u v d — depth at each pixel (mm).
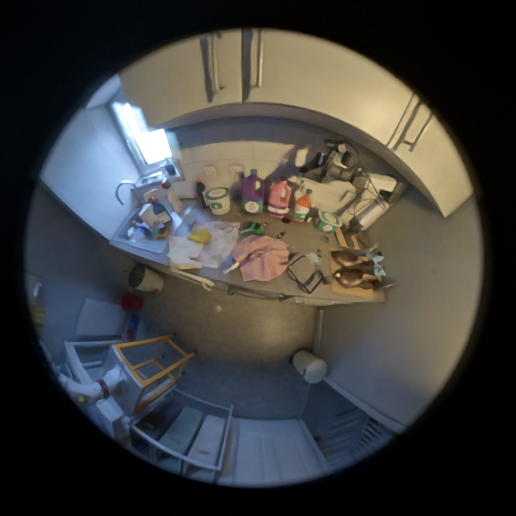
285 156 413
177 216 647
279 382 773
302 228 605
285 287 440
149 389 411
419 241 205
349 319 648
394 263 369
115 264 839
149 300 1138
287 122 261
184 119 161
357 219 447
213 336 1027
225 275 457
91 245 483
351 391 279
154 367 704
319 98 69
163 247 514
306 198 485
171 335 901
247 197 528
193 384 697
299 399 629
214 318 1129
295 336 1047
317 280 455
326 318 958
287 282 450
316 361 640
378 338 336
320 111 95
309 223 631
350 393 273
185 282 1314
